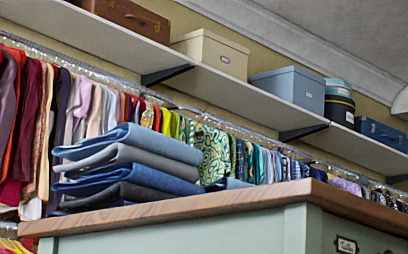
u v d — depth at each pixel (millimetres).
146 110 5168
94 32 5383
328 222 2052
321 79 6578
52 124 4741
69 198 4810
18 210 4690
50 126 4731
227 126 5937
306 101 6440
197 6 6362
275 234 2035
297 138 6714
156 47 5527
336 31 6928
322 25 6848
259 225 2066
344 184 6473
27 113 4609
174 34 6204
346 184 6464
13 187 4552
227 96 6184
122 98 5071
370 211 2075
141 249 2258
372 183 6943
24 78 4695
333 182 6530
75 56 5604
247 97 6181
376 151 7048
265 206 2049
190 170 2511
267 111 6399
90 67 5259
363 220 2111
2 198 4501
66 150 2536
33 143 4655
